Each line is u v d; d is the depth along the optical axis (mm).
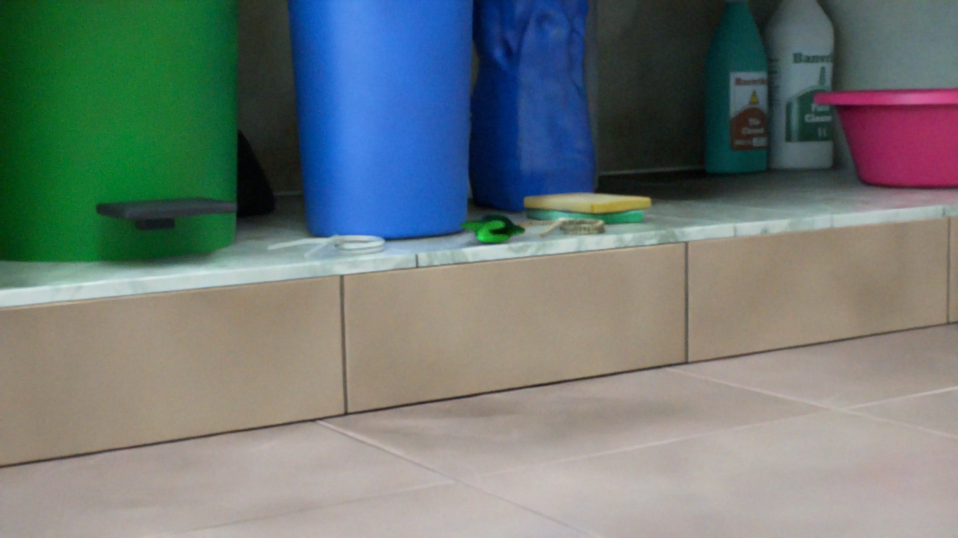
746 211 1342
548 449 946
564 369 1148
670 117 1928
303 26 1155
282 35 1632
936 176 1538
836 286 1294
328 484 874
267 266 1012
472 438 978
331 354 1040
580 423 1015
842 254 1295
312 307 1029
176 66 1062
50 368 936
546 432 991
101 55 1035
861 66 1907
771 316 1257
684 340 1209
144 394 970
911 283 1344
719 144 1833
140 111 1051
